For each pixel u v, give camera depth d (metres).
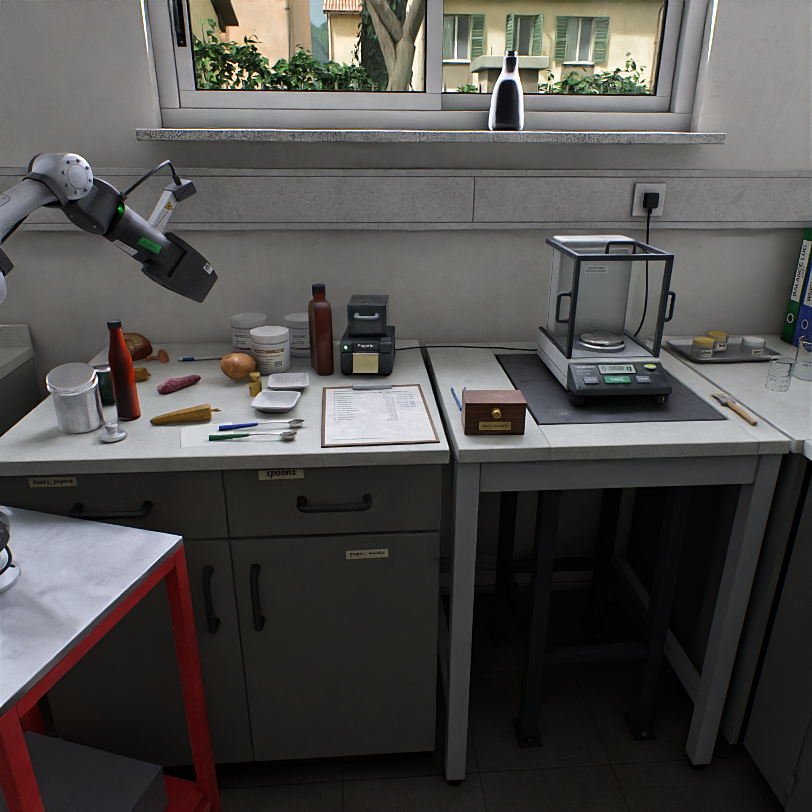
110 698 1.463
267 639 1.435
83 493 1.278
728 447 1.310
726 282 1.967
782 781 1.465
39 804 0.899
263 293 1.878
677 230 1.899
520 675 1.958
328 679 1.489
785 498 1.384
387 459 1.264
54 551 1.119
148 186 1.710
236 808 1.567
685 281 1.957
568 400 1.503
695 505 1.762
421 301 1.920
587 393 1.442
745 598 1.473
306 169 1.723
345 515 1.339
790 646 1.427
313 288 1.592
